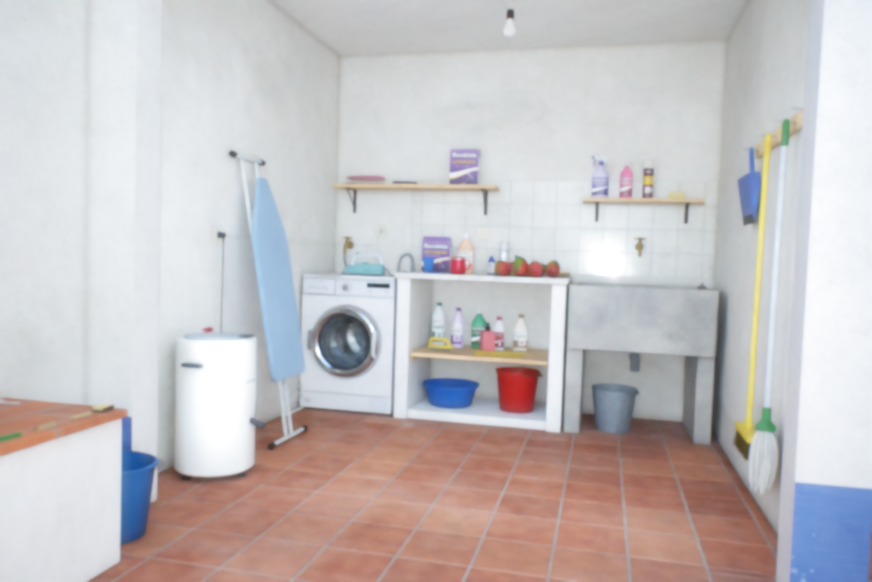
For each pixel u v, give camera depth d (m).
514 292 4.577
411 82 4.683
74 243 2.481
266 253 3.503
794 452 2.021
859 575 1.974
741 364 3.333
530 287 4.551
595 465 3.345
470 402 4.340
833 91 1.937
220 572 2.098
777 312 2.695
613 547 2.380
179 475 2.998
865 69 1.917
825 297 1.964
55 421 1.933
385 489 2.896
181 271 3.113
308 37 4.296
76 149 2.471
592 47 4.394
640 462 3.423
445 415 4.157
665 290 3.768
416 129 4.689
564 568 2.203
